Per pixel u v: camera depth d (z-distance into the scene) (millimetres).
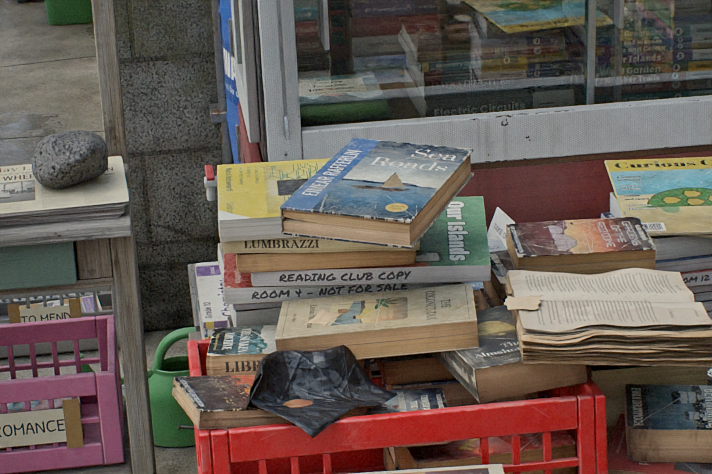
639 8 3000
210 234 3925
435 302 1980
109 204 2483
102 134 5227
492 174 2849
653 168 2560
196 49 3762
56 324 2781
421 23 3081
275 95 2761
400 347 1912
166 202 3883
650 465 1903
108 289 3848
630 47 2984
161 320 3988
